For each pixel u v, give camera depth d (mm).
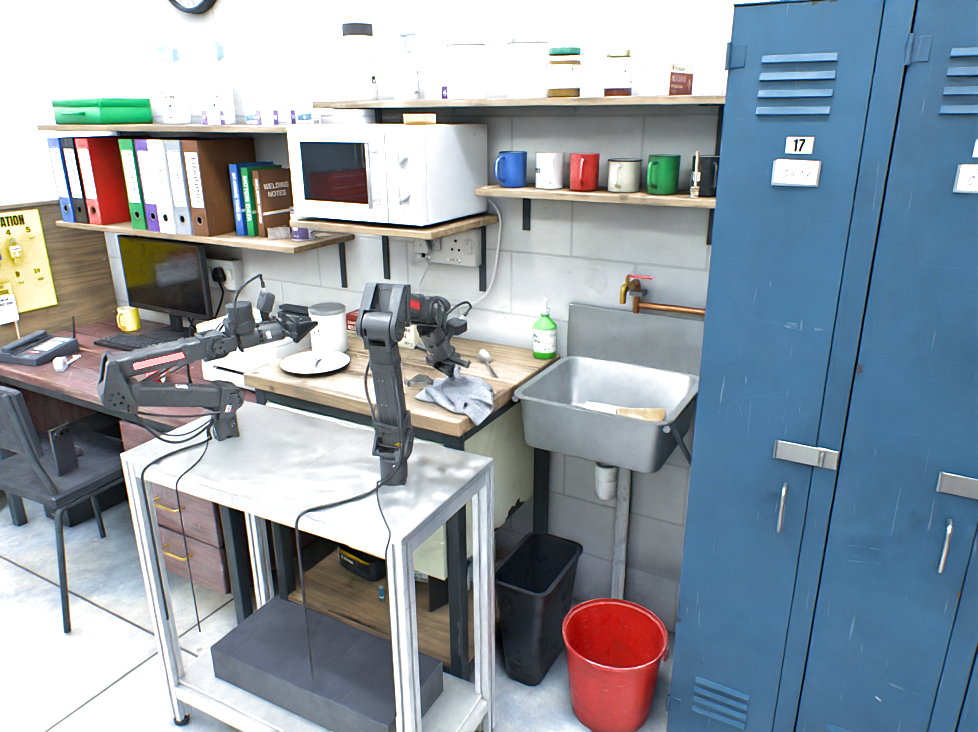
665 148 1941
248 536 2197
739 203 1444
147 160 2548
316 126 2027
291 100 2520
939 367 1354
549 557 2281
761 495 1596
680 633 1804
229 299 2975
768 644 1692
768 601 1661
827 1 1275
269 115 2379
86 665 2254
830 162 1344
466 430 1805
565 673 2206
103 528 2902
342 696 1795
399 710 1556
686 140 1908
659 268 2043
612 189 1901
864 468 1472
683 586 1761
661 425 1748
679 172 1941
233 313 1766
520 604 2042
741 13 1346
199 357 1746
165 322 3230
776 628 1670
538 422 1933
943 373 1353
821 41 1296
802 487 1546
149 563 1848
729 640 1742
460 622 1991
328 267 2657
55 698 2128
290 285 2780
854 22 1264
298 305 2684
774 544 1614
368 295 1491
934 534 1441
